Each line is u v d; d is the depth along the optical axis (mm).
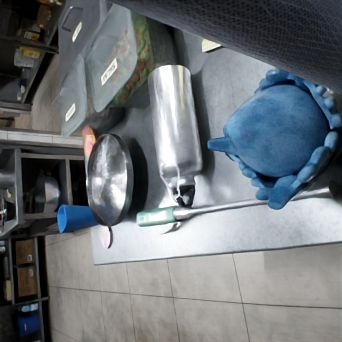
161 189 564
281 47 131
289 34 124
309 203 331
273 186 279
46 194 2182
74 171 2882
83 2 733
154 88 461
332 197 297
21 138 2050
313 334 1180
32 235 3152
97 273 2930
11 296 4013
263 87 292
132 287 2371
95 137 796
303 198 337
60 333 3881
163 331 2019
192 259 1796
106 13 626
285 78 269
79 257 3340
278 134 244
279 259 1324
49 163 2530
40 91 4975
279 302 1316
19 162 2024
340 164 305
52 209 2259
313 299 1189
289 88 263
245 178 403
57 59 4211
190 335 1794
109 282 2709
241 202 389
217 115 449
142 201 620
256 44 128
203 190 470
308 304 1205
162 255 557
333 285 1126
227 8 104
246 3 104
